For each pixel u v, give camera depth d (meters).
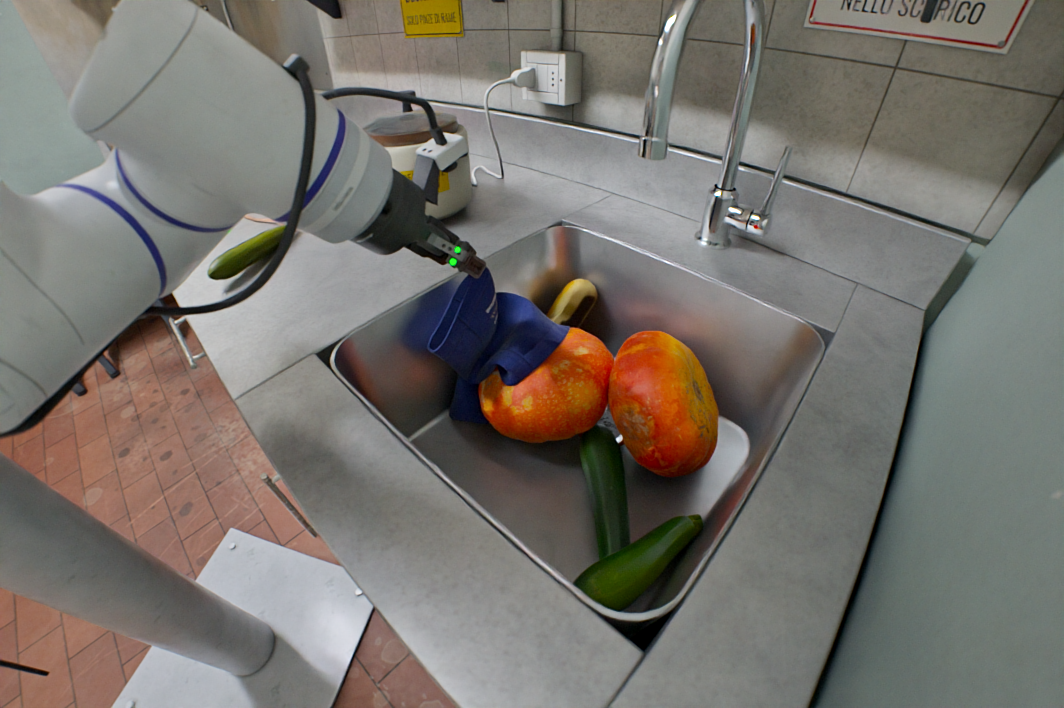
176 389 1.610
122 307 0.239
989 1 0.304
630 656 0.226
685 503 0.505
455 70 0.826
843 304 0.476
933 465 0.279
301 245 0.614
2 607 0.948
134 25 0.168
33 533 0.436
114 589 0.543
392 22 0.867
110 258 0.225
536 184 0.752
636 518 0.494
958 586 0.175
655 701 0.208
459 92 0.853
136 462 1.337
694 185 0.606
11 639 0.891
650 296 0.592
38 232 0.193
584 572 0.371
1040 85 0.309
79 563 0.492
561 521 0.496
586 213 0.656
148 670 0.861
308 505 0.303
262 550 1.110
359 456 0.336
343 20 0.979
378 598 0.254
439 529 0.290
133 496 1.236
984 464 0.212
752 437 0.559
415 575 0.266
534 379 0.522
